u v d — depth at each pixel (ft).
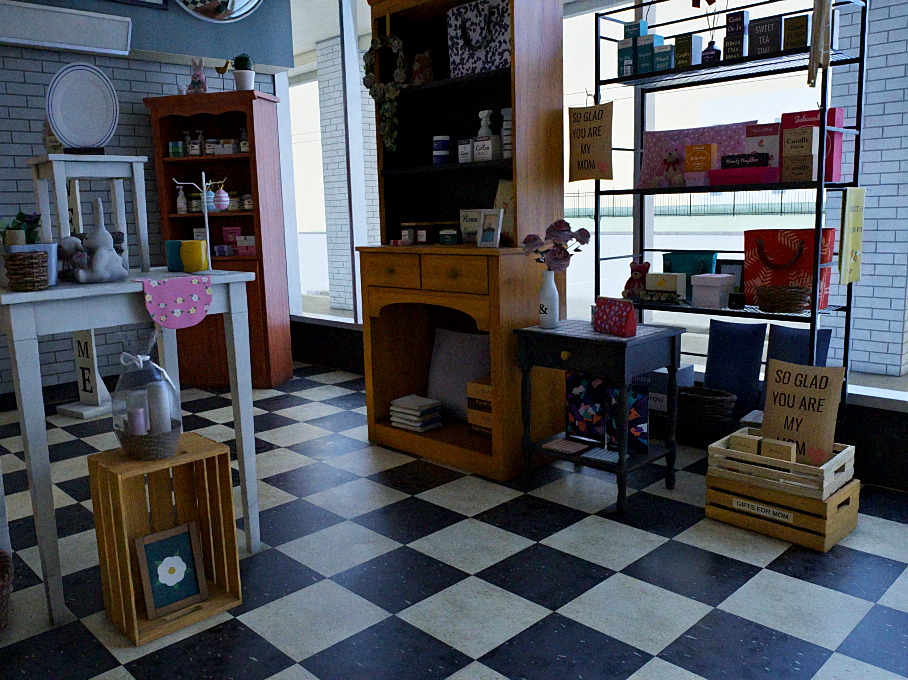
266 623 6.578
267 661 6.012
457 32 10.216
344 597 6.992
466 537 8.204
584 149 9.826
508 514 8.789
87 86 7.895
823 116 7.911
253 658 6.058
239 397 7.654
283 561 7.757
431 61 11.229
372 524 8.621
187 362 15.788
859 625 6.248
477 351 11.338
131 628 6.277
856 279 8.504
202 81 15.054
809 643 6.020
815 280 8.199
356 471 10.411
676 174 9.529
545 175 9.881
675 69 9.035
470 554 7.795
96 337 15.390
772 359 8.613
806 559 7.441
